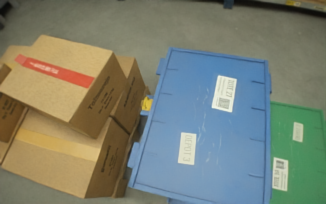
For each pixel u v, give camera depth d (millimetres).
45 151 601
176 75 483
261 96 435
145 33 1370
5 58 843
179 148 394
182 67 494
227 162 372
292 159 558
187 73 483
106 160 646
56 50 579
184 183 361
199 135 404
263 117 410
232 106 430
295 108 637
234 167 366
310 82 1069
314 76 1086
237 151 381
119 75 632
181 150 391
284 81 1087
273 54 1189
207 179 360
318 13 1356
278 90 1062
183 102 445
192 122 419
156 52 1272
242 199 338
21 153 604
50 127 643
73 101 481
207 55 506
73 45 582
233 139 393
